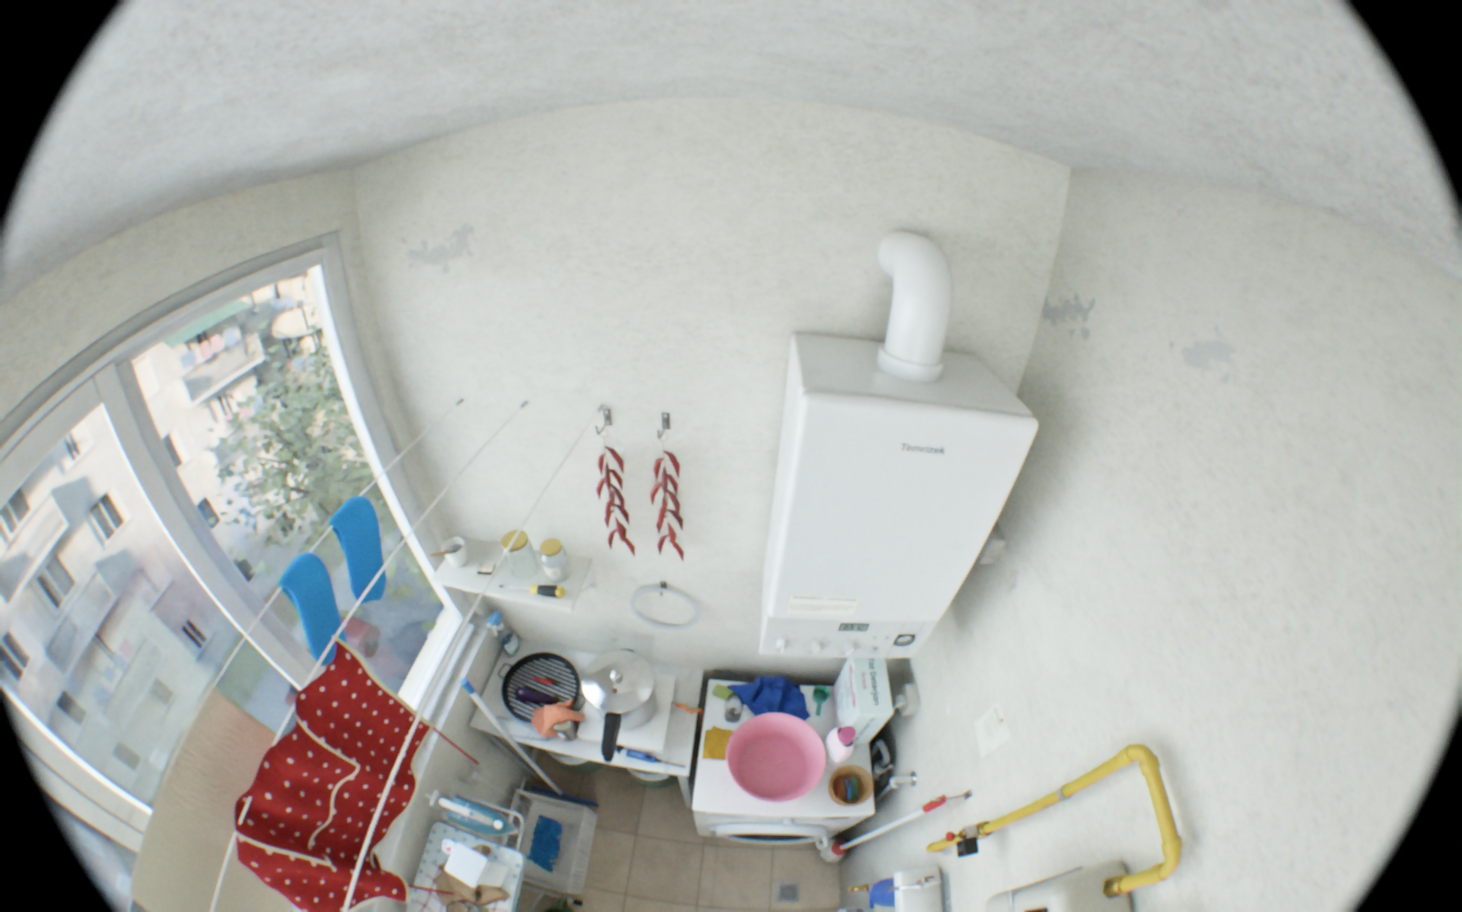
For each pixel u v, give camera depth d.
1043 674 0.641
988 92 0.347
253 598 0.524
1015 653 0.752
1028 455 0.812
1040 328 0.763
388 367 0.941
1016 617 0.778
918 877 0.709
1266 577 0.228
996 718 0.754
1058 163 0.572
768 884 1.383
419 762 0.948
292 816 0.224
